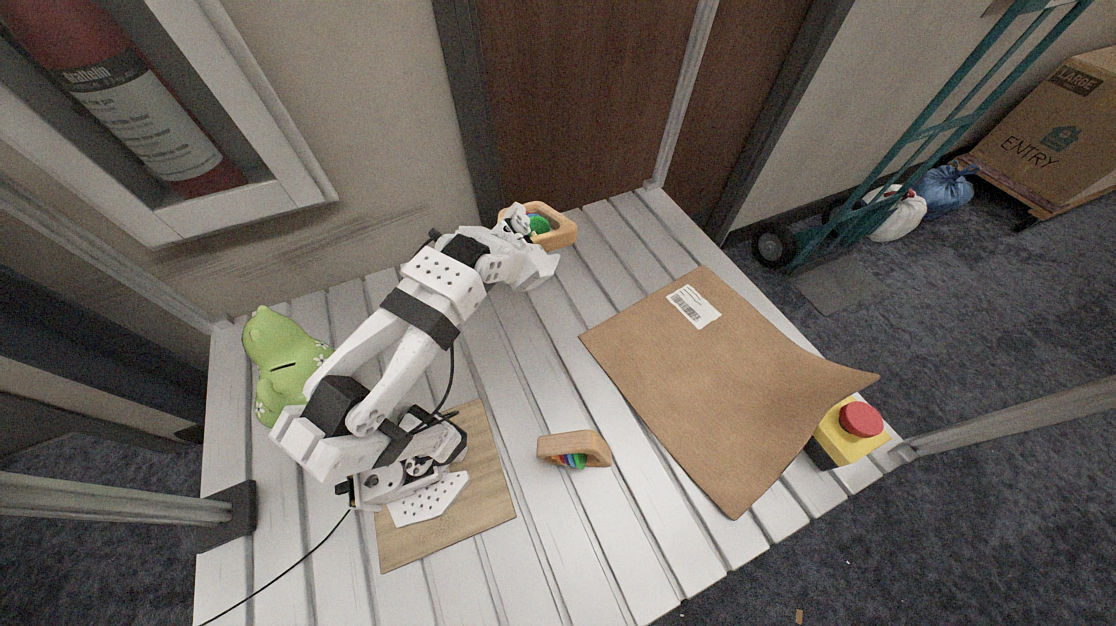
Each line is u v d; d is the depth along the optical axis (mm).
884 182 1760
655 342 533
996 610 919
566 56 751
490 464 438
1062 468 1102
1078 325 1381
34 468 1131
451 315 256
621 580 382
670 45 825
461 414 472
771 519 411
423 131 703
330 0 509
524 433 467
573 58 760
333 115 621
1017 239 1632
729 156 1223
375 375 513
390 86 622
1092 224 1683
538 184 986
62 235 380
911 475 1098
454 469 435
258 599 375
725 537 402
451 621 365
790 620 916
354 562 392
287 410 219
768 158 1236
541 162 933
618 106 896
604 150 986
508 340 543
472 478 430
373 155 700
